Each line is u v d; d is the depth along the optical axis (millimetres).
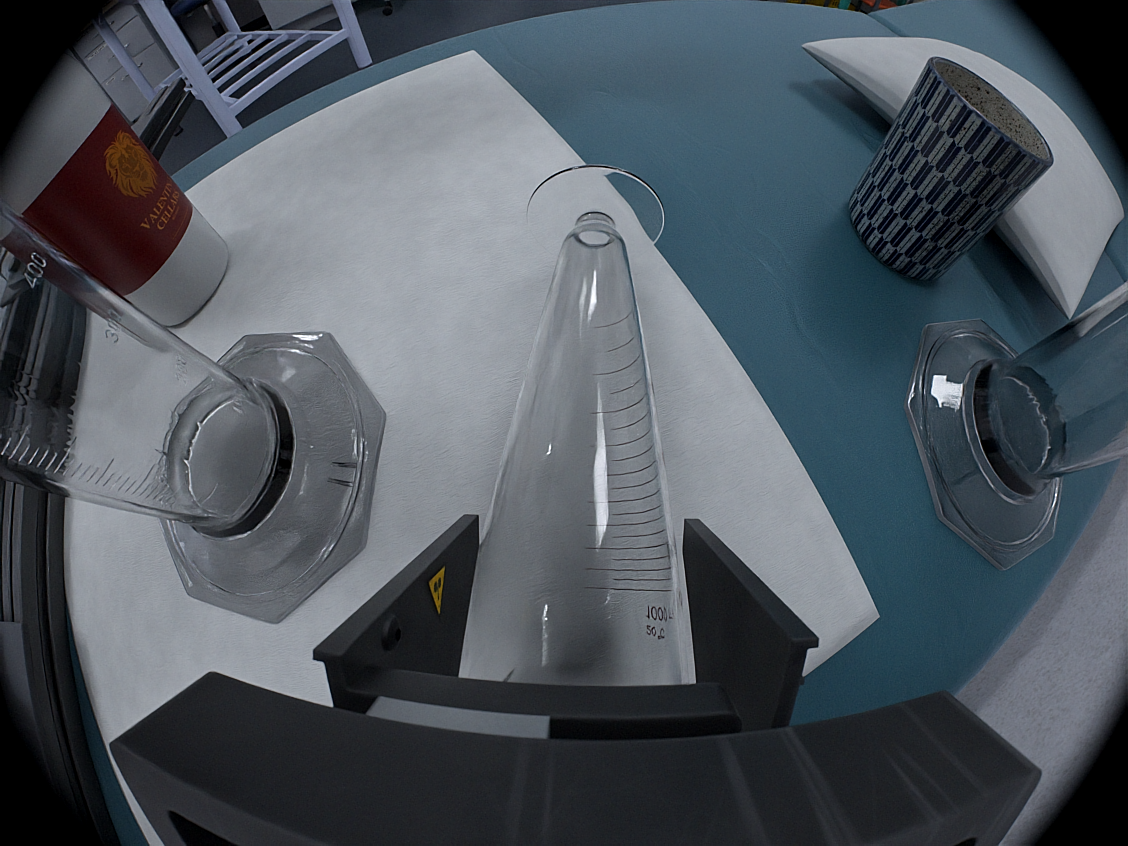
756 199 229
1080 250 156
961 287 210
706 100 262
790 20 328
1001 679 198
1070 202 157
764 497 177
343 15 839
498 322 206
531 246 219
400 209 233
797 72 283
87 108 91
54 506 175
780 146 246
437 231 226
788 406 190
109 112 106
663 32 302
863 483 177
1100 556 199
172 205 169
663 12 320
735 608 77
